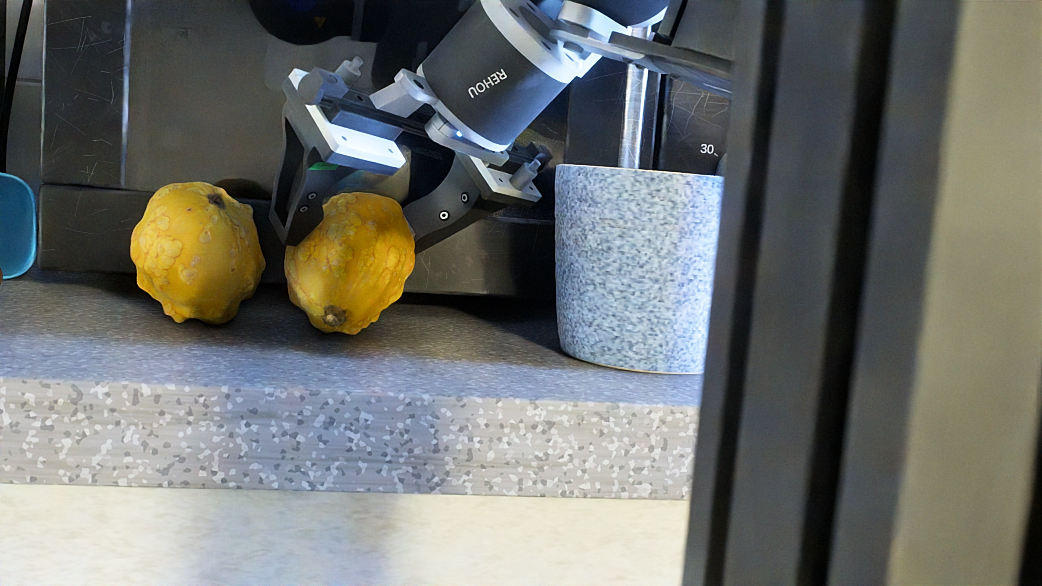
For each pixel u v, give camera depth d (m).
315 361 0.413
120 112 0.522
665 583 0.437
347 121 0.403
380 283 0.467
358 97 0.413
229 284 0.448
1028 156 0.075
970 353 0.077
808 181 0.102
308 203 0.433
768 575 0.106
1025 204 0.076
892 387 0.080
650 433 0.384
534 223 0.566
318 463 0.365
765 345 0.112
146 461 0.355
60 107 0.517
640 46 0.381
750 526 0.113
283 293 0.615
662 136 0.573
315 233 0.462
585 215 0.444
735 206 0.127
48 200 0.522
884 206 0.084
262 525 0.405
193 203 0.439
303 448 0.363
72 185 0.526
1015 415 0.078
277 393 0.359
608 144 0.567
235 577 0.406
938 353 0.077
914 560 0.079
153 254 0.434
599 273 0.443
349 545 0.412
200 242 0.435
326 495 0.407
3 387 0.344
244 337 0.455
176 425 0.355
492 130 0.435
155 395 0.352
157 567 0.400
